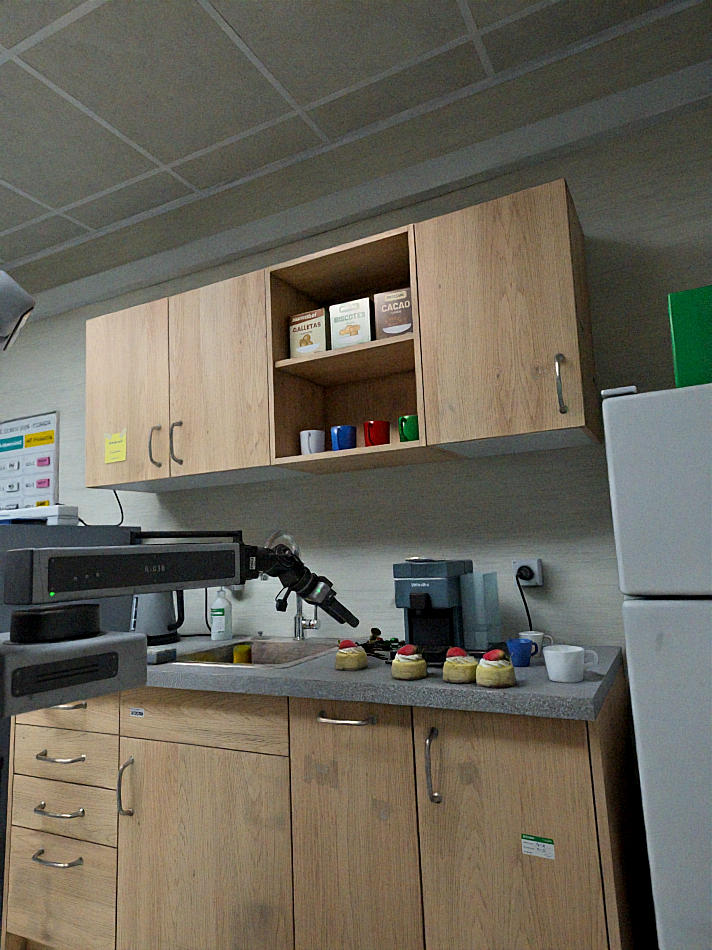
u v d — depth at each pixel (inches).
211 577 52.27
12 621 41.77
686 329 48.28
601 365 69.87
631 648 43.29
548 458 71.60
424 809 51.37
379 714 53.89
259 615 87.99
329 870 54.77
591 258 71.42
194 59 73.66
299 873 56.08
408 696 51.17
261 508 89.46
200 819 61.53
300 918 55.65
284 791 57.51
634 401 44.55
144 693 66.30
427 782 49.66
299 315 76.92
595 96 72.90
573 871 45.95
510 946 47.50
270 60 74.20
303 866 55.96
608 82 72.38
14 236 111.10
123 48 71.83
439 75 77.68
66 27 68.94
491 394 61.87
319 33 70.76
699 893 40.40
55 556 42.22
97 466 86.79
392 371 78.86
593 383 66.78
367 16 68.87
